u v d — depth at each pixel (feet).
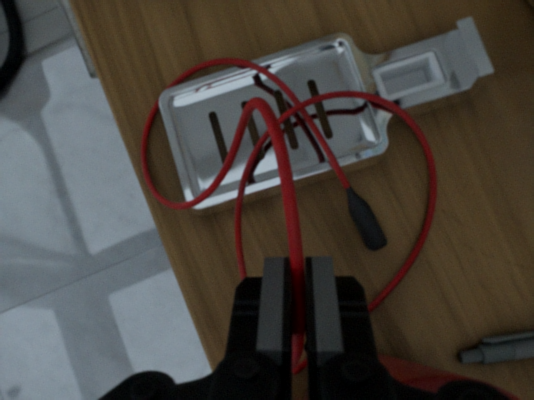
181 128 0.887
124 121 0.931
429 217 0.816
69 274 3.669
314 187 0.864
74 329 3.605
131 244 3.635
